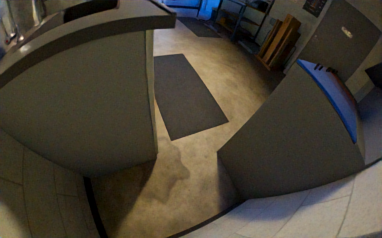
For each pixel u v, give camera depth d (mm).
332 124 270
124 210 689
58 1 245
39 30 177
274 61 2012
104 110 335
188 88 1364
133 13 185
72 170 523
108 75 255
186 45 1896
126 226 632
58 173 401
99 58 210
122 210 685
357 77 877
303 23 1405
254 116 607
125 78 287
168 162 937
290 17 1303
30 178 204
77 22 155
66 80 198
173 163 941
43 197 235
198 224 725
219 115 1254
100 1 387
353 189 149
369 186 95
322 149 315
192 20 2779
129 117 417
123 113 387
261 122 574
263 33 2294
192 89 1367
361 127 286
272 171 562
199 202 824
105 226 587
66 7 310
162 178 867
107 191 724
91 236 404
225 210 794
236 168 852
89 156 495
